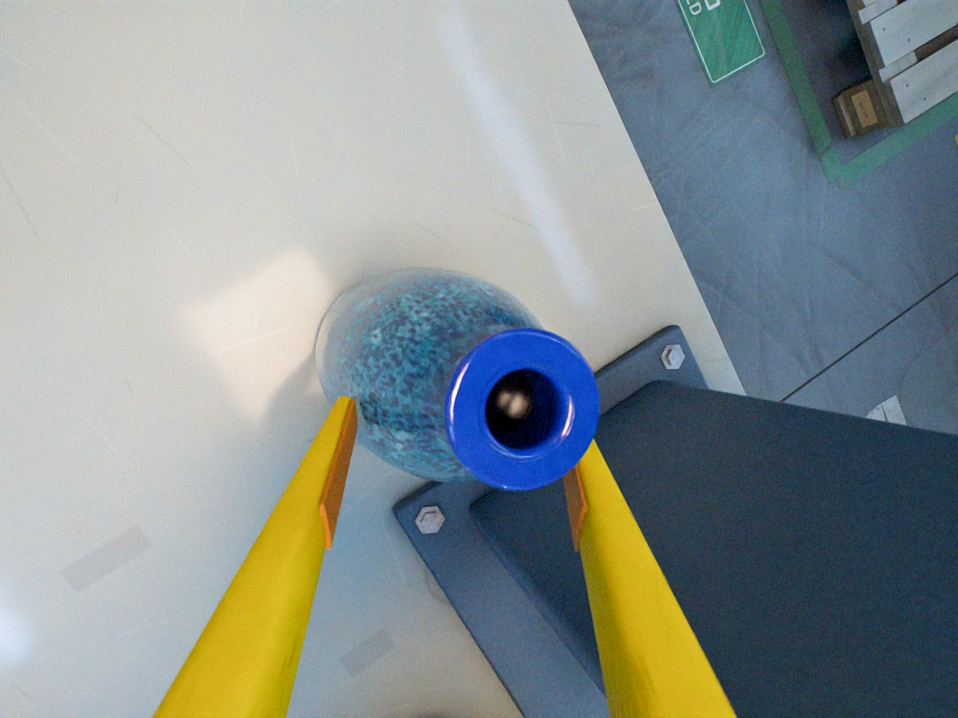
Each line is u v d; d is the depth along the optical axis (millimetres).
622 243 356
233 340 298
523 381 203
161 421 292
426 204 320
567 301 349
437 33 314
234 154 291
